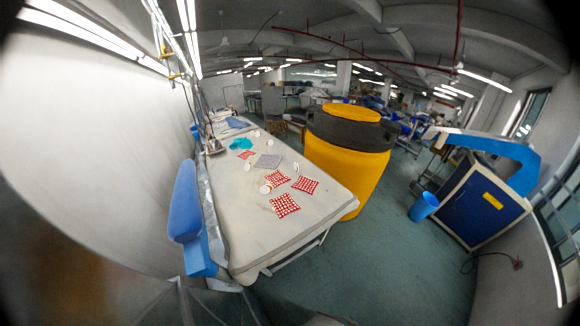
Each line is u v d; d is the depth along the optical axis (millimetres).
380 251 1165
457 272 679
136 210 346
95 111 172
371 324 645
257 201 746
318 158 1133
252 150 1208
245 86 14072
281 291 974
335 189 787
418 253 1031
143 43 436
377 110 2535
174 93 1373
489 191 522
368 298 831
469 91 2471
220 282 613
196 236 373
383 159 937
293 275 1090
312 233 614
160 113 822
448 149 1260
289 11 1779
